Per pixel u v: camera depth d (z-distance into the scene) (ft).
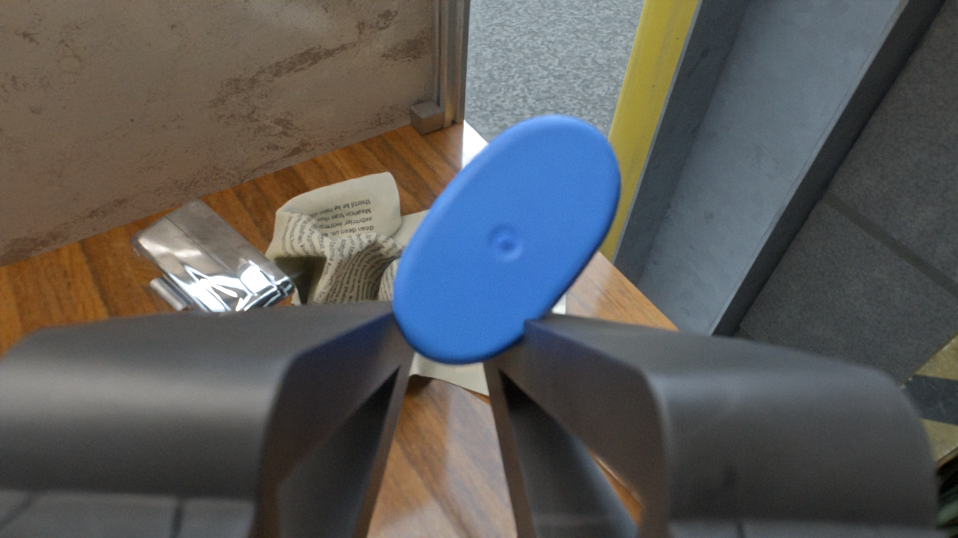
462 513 1.032
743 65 1.942
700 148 2.212
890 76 1.526
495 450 1.104
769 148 1.975
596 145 0.281
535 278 0.285
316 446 0.184
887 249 1.717
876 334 1.843
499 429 0.337
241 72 1.317
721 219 2.255
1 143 1.151
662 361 0.173
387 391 0.324
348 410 0.222
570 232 0.283
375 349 0.262
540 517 0.266
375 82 1.526
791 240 1.978
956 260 1.577
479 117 6.321
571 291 1.339
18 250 1.303
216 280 0.951
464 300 0.287
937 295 1.650
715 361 0.174
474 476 1.072
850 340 1.925
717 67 1.989
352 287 1.146
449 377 1.188
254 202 1.462
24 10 1.038
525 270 0.285
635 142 3.738
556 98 6.591
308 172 1.536
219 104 1.337
